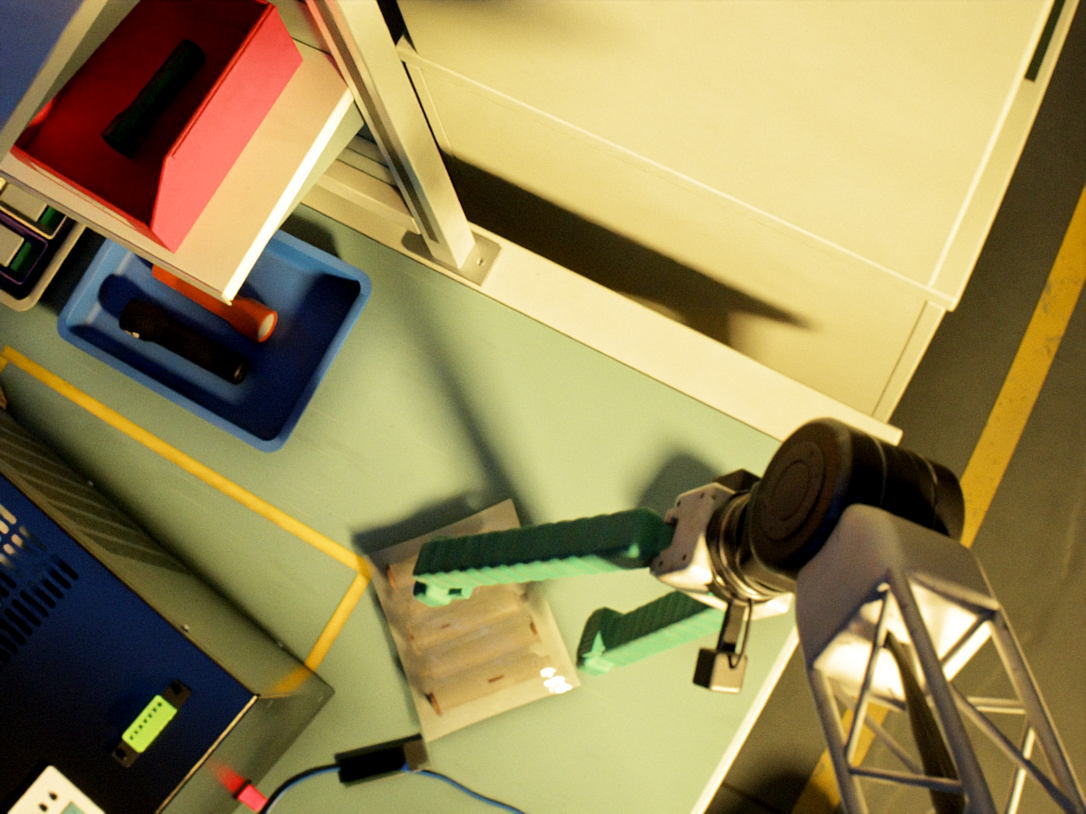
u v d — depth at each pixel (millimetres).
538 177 1429
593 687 1180
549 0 1062
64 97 1117
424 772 1183
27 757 920
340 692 1232
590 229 1482
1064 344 1897
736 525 821
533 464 1270
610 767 1149
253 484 1327
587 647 1113
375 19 974
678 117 1114
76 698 929
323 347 1358
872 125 941
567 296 1325
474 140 1438
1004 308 1942
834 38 873
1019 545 1810
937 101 863
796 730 1799
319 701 1181
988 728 570
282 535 1301
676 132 1142
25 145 1107
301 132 1059
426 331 1343
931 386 1930
